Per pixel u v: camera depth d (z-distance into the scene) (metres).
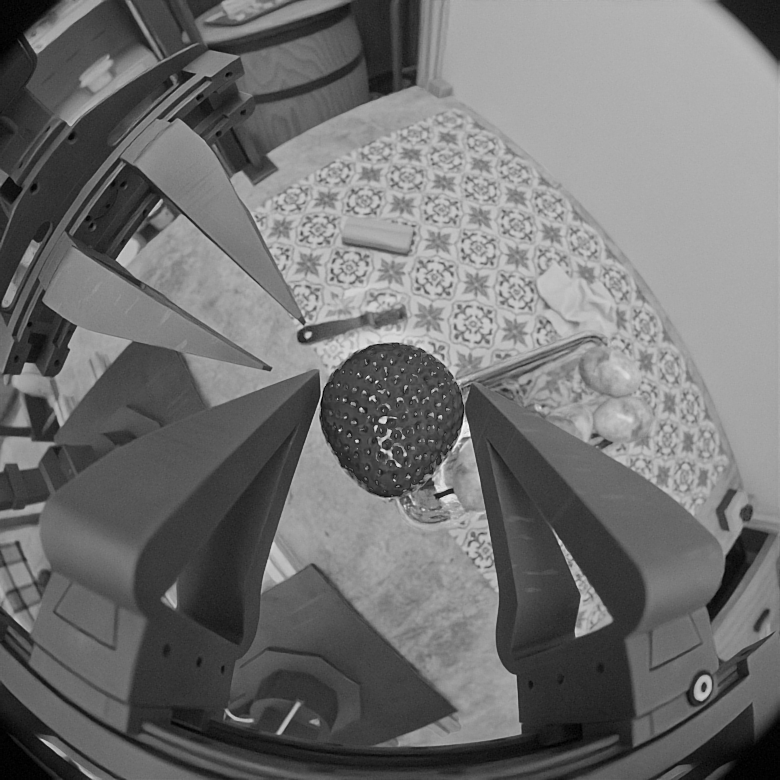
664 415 0.484
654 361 0.496
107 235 0.095
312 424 0.497
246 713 0.347
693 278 0.398
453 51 0.451
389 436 0.078
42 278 0.068
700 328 0.439
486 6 0.296
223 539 0.063
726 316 0.366
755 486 0.417
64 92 0.378
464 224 0.528
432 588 0.465
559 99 0.382
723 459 0.469
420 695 0.396
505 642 0.060
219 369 0.510
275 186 0.550
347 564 0.472
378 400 0.082
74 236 0.074
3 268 0.060
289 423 0.076
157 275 0.536
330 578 0.469
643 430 0.218
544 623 0.058
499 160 0.548
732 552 0.851
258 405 0.067
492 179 0.542
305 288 0.521
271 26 0.455
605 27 0.195
